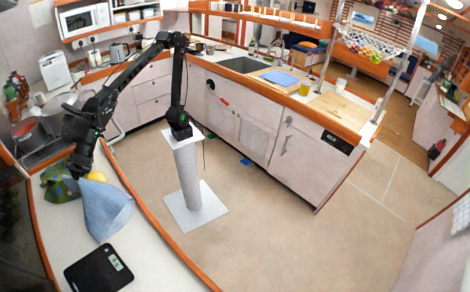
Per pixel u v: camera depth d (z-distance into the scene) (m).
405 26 3.358
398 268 1.186
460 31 1.708
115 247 0.560
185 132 1.028
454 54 2.733
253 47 1.887
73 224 0.590
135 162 1.979
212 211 1.632
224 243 1.438
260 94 1.462
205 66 1.717
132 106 2.038
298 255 1.370
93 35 1.465
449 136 1.879
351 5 4.063
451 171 1.722
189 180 1.299
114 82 0.543
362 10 3.917
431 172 1.944
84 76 1.461
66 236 0.548
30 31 1.193
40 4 1.101
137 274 0.504
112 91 0.526
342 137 1.109
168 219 1.555
